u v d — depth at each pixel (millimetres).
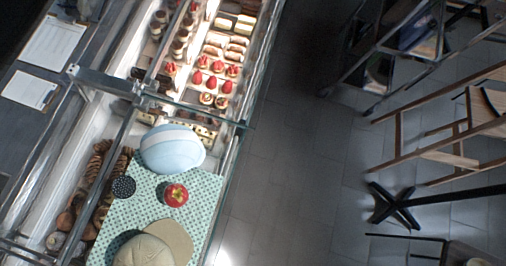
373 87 1504
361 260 1388
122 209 569
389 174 1533
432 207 1475
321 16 1892
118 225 559
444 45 1773
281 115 1648
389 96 1454
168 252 471
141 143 525
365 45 1595
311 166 1546
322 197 1490
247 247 1406
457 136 1086
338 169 1541
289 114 1650
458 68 1760
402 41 1237
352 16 1653
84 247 755
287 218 1454
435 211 1468
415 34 1250
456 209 1472
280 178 1523
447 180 1389
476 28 1864
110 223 560
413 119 1643
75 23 829
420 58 1206
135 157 605
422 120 1641
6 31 1667
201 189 583
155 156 501
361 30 1629
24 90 754
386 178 1526
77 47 806
